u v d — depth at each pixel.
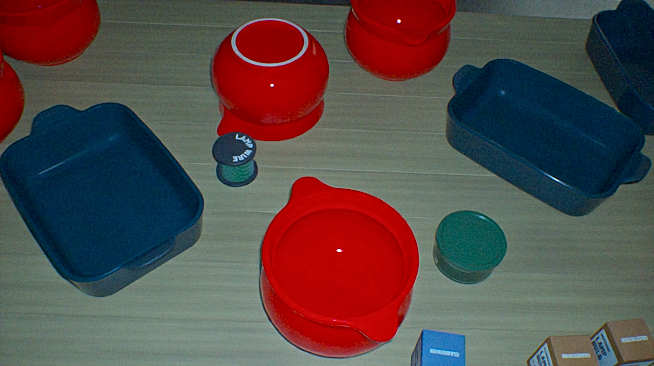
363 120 0.896
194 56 0.970
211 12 1.047
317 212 0.677
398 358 0.662
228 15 1.044
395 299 0.573
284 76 0.785
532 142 0.874
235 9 1.056
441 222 0.728
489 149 0.795
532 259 0.754
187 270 0.720
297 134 0.861
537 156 0.857
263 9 1.060
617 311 0.712
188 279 0.712
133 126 0.798
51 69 0.934
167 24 1.020
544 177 0.760
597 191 0.812
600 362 0.637
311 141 0.863
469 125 0.890
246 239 0.752
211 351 0.657
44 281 0.701
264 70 0.779
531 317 0.702
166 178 0.781
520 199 0.814
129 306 0.686
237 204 0.786
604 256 0.762
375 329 0.552
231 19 1.037
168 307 0.688
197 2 1.064
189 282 0.710
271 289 0.609
